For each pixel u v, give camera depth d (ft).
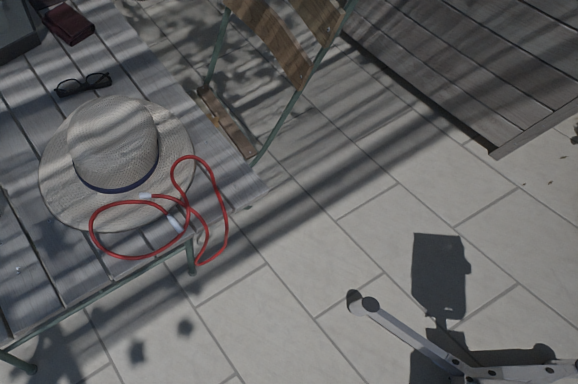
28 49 2.543
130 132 1.830
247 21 2.975
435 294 4.388
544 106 4.572
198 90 3.743
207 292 4.348
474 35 4.765
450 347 4.135
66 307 4.243
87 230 1.896
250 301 4.304
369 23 5.736
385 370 4.009
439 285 4.437
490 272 4.519
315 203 4.911
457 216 4.848
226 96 5.740
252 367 3.986
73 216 1.941
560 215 4.866
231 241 4.649
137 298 4.298
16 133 2.255
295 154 5.265
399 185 5.044
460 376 3.748
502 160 5.219
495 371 3.714
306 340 4.124
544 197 4.970
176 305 4.269
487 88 4.906
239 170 2.167
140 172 1.915
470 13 4.703
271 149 5.300
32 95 2.392
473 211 4.881
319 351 4.076
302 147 5.320
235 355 4.035
